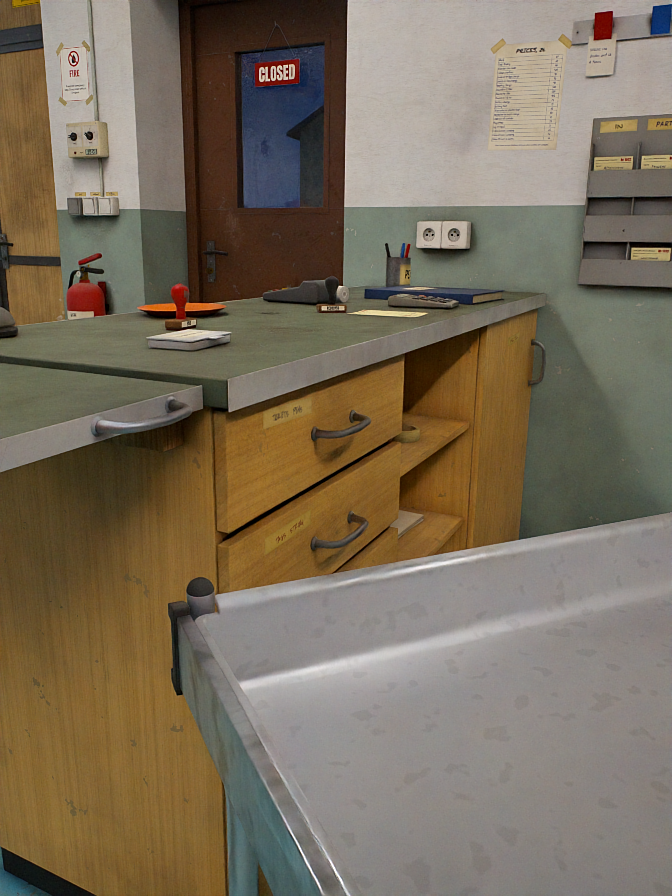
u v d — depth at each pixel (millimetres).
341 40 2808
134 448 958
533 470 2520
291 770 602
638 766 611
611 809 564
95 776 1147
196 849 1081
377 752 624
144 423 725
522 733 650
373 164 2529
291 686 714
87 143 2976
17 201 3812
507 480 2275
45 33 3014
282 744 632
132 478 972
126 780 1116
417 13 2354
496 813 559
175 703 1031
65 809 1201
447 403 1942
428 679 728
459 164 2402
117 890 1188
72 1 2922
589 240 2248
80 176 3099
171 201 3163
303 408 1055
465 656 770
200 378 868
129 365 935
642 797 577
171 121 3100
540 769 606
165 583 988
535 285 2381
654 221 2159
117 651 1060
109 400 782
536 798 575
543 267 2357
